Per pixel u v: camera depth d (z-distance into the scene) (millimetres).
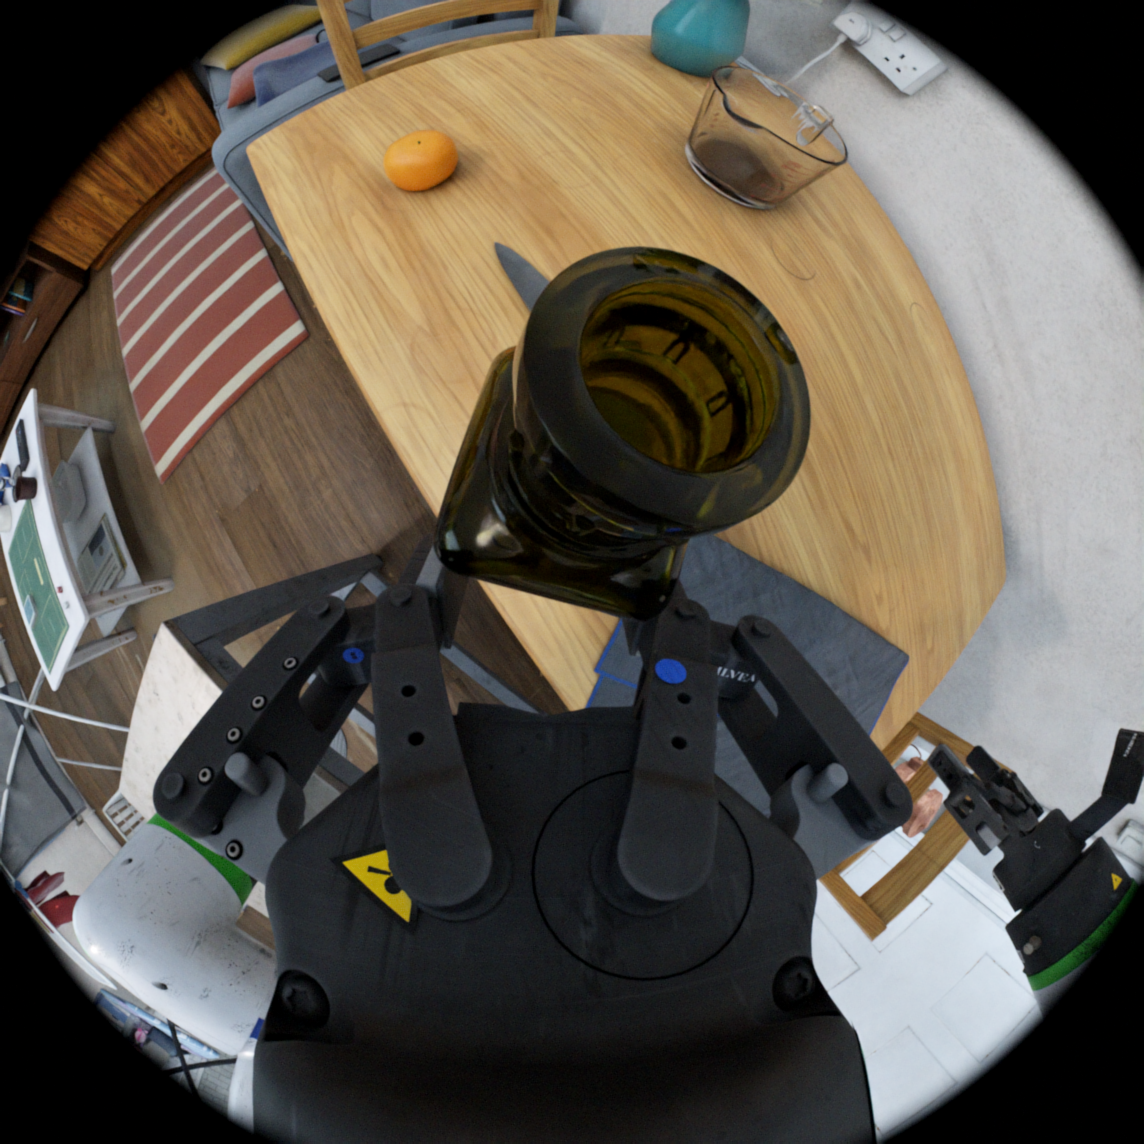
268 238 699
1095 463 195
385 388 243
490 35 220
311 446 868
